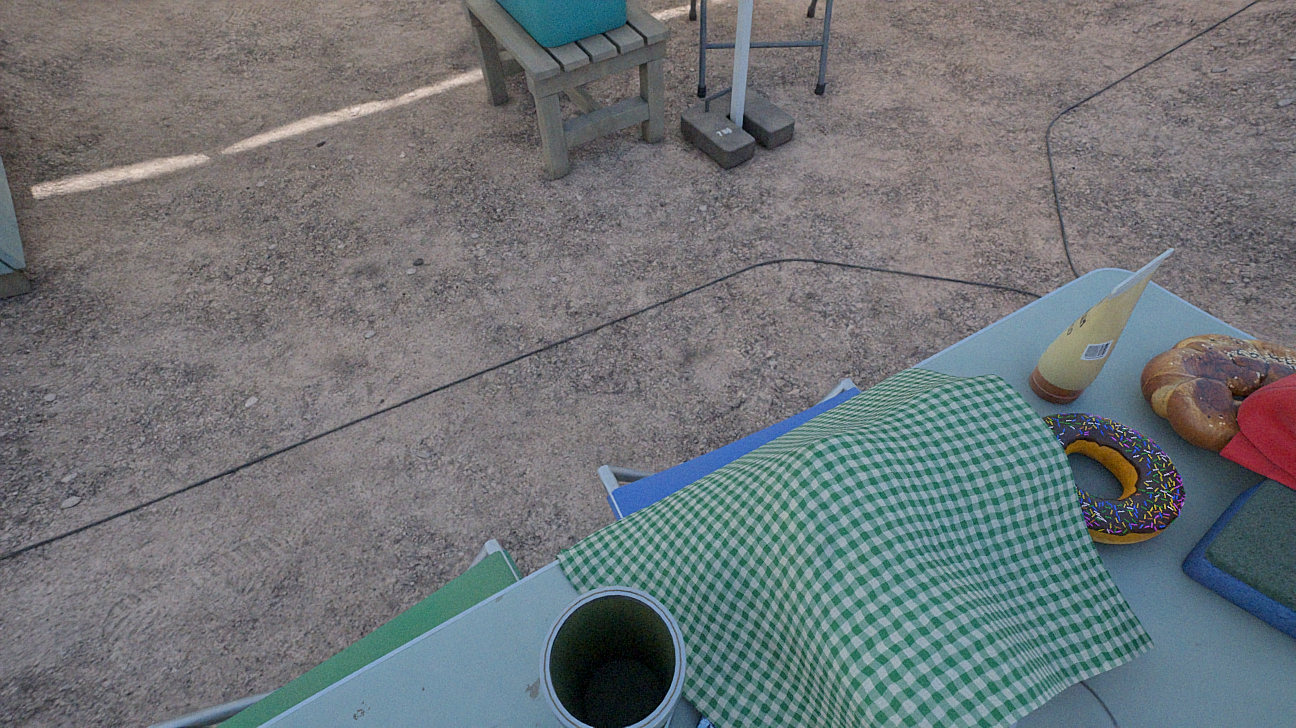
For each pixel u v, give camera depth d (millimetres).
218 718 770
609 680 454
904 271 1663
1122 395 591
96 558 1292
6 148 2052
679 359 1523
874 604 379
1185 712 450
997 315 1568
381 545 1280
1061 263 1660
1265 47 2126
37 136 2090
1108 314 502
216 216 1877
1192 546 511
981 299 1599
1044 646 411
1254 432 522
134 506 1351
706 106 1986
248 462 1395
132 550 1297
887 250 1710
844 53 2281
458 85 2246
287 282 1714
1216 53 2138
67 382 1543
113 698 1149
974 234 1733
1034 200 1801
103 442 1444
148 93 2246
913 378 576
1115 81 2104
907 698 346
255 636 1189
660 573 483
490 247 1770
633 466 1360
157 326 1637
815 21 2417
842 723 387
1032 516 451
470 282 1694
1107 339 524
